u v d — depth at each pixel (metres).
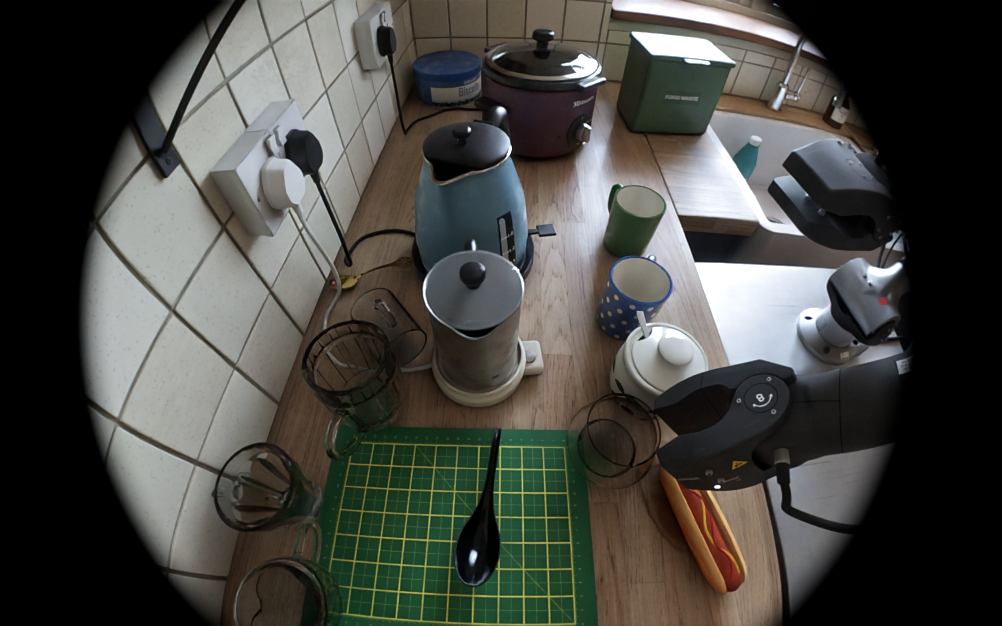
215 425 0.338
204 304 0.321
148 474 0.251
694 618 0.324
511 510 0.388
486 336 0.322
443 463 0.416
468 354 0.356
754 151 0.935
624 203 0.594
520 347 0.465
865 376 0.222
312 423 0.443
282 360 0.459
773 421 0.249
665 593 0.340
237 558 0.351
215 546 0.324
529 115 0.672
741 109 0.956
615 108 0.917
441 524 0.379
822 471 0.422
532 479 0.406
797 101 0.937
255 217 0.358
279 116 0.381
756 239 0.702
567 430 0.438
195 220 0.303
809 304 0.581
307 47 0.452
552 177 0.733
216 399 0.339
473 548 0.359
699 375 0.320
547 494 0.397
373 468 0.411
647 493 0.398
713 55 0.712
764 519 0.376
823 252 0.697
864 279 0.443
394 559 0.358
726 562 0.328
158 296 0.271
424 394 0.467
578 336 0.517
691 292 0.564
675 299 0.556
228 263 0.352
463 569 0.333
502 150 0.432
